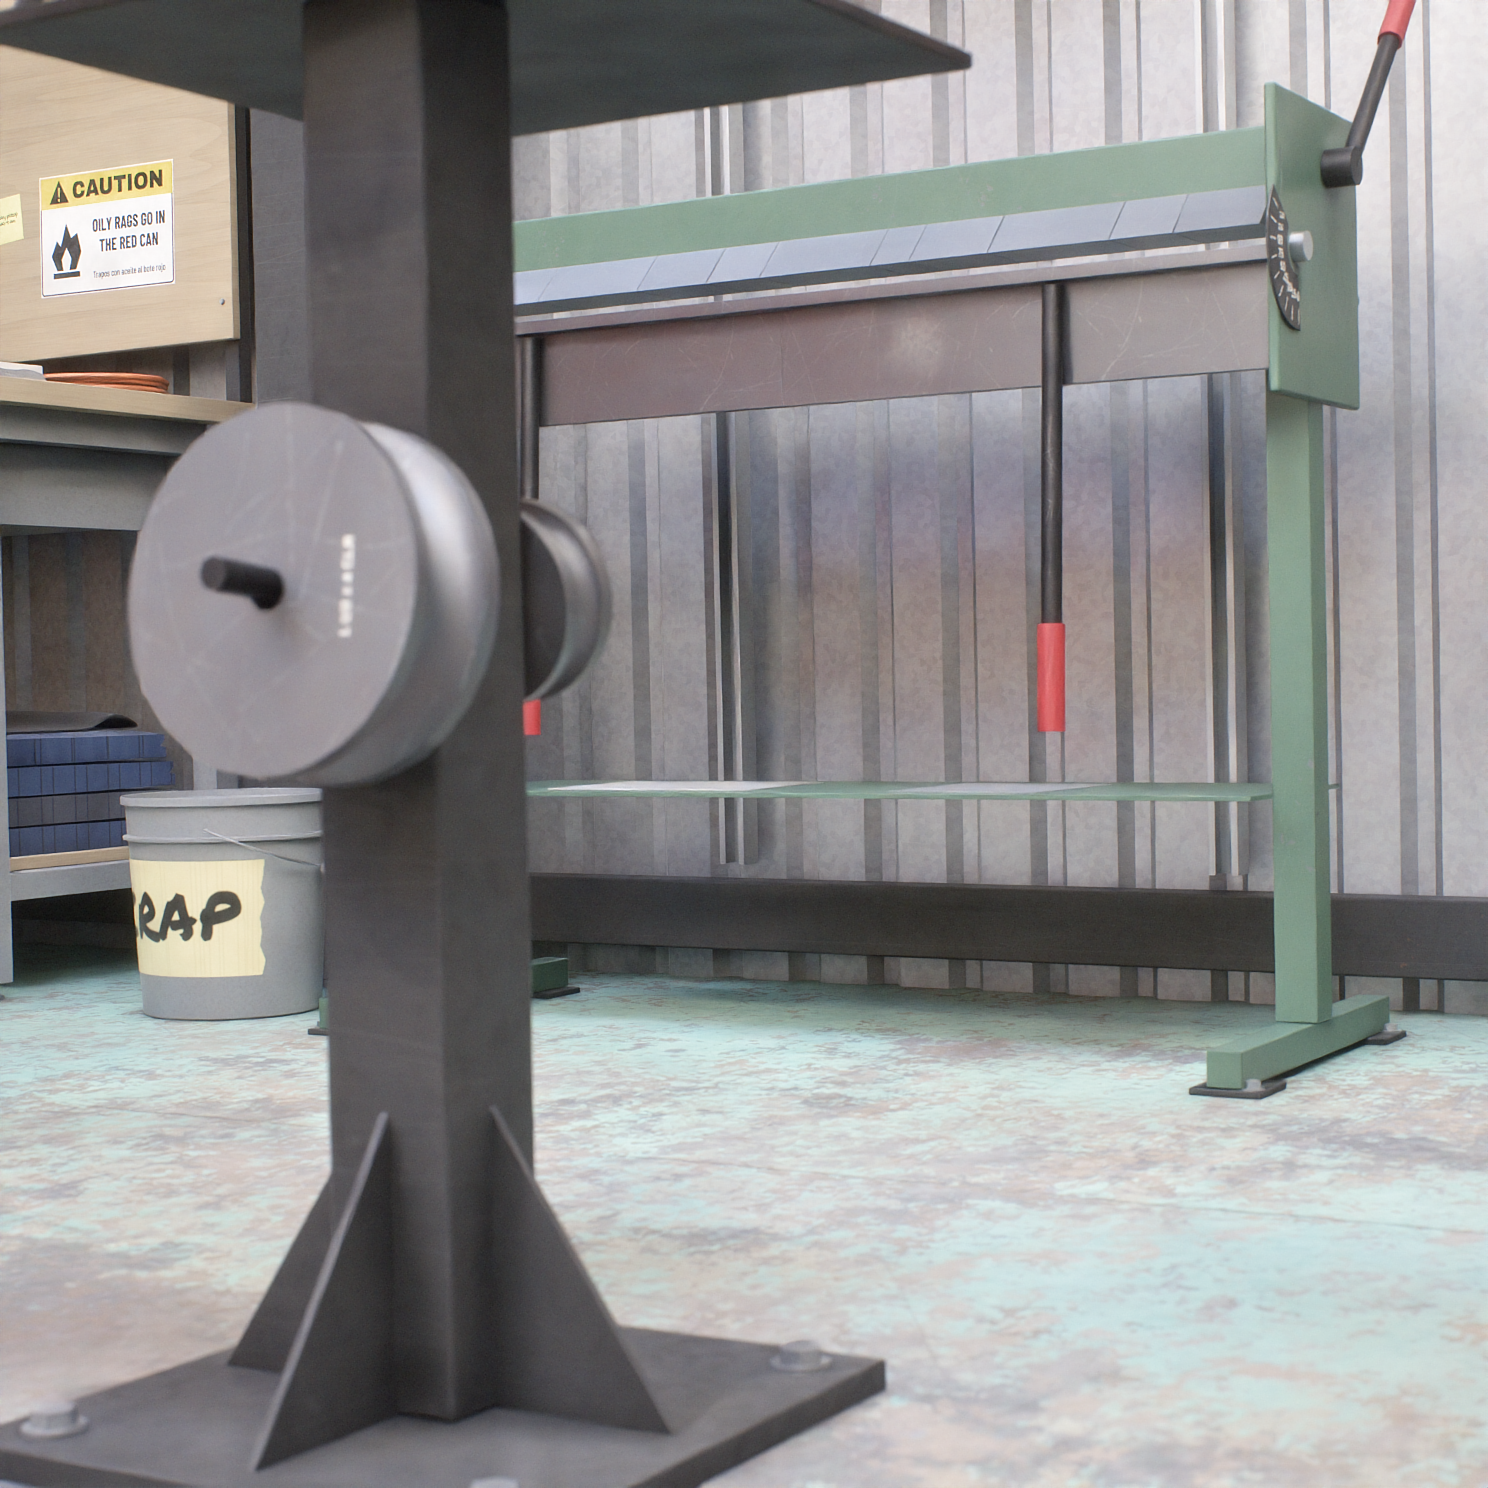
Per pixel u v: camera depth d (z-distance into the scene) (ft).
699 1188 7.653
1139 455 11.759
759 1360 5.481
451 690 4.845
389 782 5.077
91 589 14.963
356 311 5.079
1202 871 11.595
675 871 13.006
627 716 13.121
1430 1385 5.416
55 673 15.130
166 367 14.614
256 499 4.854
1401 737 11.129
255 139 12.864
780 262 10.507
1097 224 9.819
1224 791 9.892
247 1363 5.498
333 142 5.095
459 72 5.084
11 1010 12.165
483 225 5.148
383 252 5.041
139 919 11.801
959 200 10.239
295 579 4.791
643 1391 4.989
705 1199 7.492
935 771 12.252
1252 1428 5.143
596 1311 5.038
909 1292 6.326
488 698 5.156
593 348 10.845
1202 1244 6.776
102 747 13.499
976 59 12.021
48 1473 4.900
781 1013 11.502
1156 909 11.466
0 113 14.602
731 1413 5.094
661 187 12.914
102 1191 7.788
